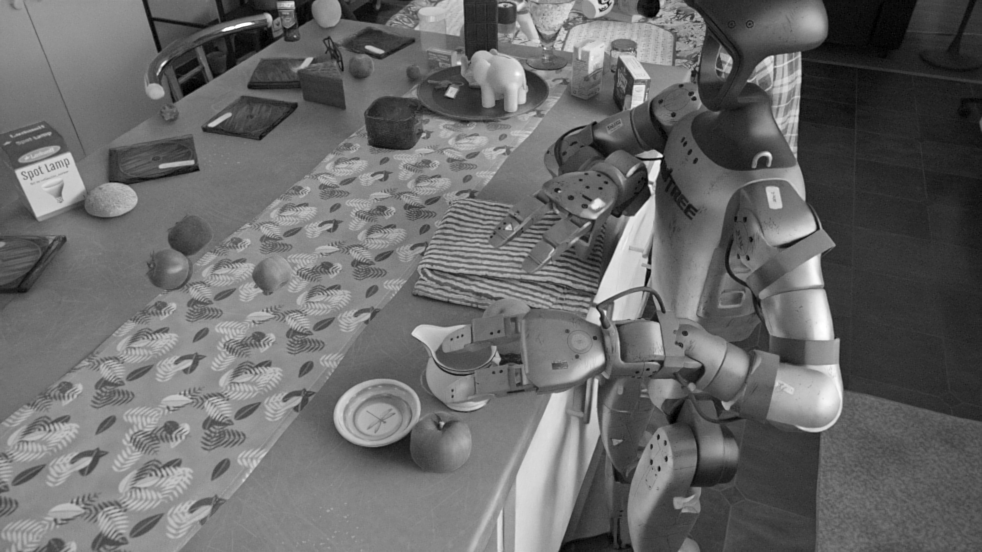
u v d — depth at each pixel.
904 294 2.415
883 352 2.207
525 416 0.846
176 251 0.921
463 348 0.784
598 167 0.945
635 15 2.249
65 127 2.636
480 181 1.246
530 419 0.845
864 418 2.002
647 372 0.756
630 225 1.457
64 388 0.882
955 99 3.540
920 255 2.579
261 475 0.785
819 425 0.751
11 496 0.765
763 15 0.766
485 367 0.816
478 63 1.403
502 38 1.874
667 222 0.954
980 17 4.400
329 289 1.025
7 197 2.488
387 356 0.923
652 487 1.103
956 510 1.779
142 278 1.047
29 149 1.103
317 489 0.771
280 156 1.317
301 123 1.416
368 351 0.930
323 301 1.005
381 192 1.220
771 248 0.786
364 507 0.754
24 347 0.939
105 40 2.711
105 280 1.044
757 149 0.864
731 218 0.856
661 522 1.135
